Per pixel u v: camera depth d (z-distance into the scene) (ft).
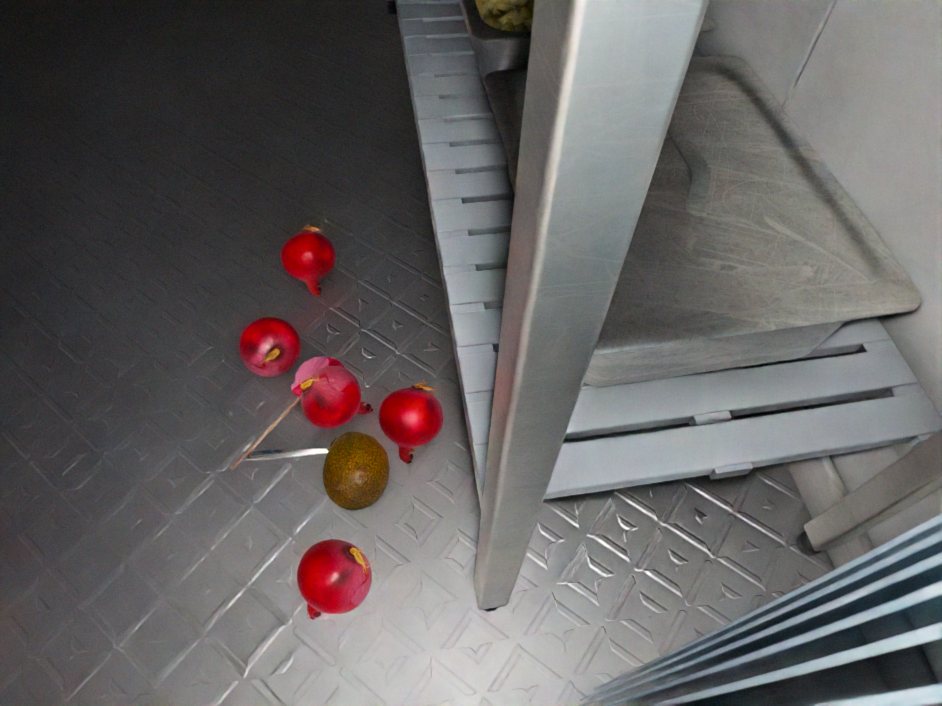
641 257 1.438
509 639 1.981
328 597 1.850
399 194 3.169
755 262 1.437
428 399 2.243
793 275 1.417
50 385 2.486
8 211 3.064
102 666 1.902
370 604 2.035
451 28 2.629
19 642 1.932
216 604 2.022
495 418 0.975
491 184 2.056
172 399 2.461
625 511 2.234
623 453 1.508
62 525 2.157
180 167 3.267
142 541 2.134
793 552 2.154
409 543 2.154
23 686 1.859
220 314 2.709
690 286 1.391
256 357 2.361
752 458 1.505
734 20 2.385
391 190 3.185
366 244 2.964
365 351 2.612
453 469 2.316
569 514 2.224
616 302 1.360
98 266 2.858
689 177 1.605
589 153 0.481
